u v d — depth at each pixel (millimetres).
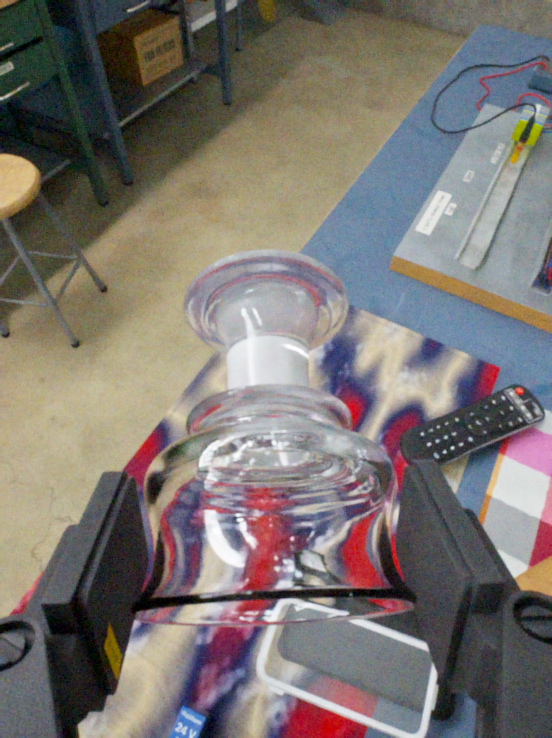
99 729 378
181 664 406
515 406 533
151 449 519
